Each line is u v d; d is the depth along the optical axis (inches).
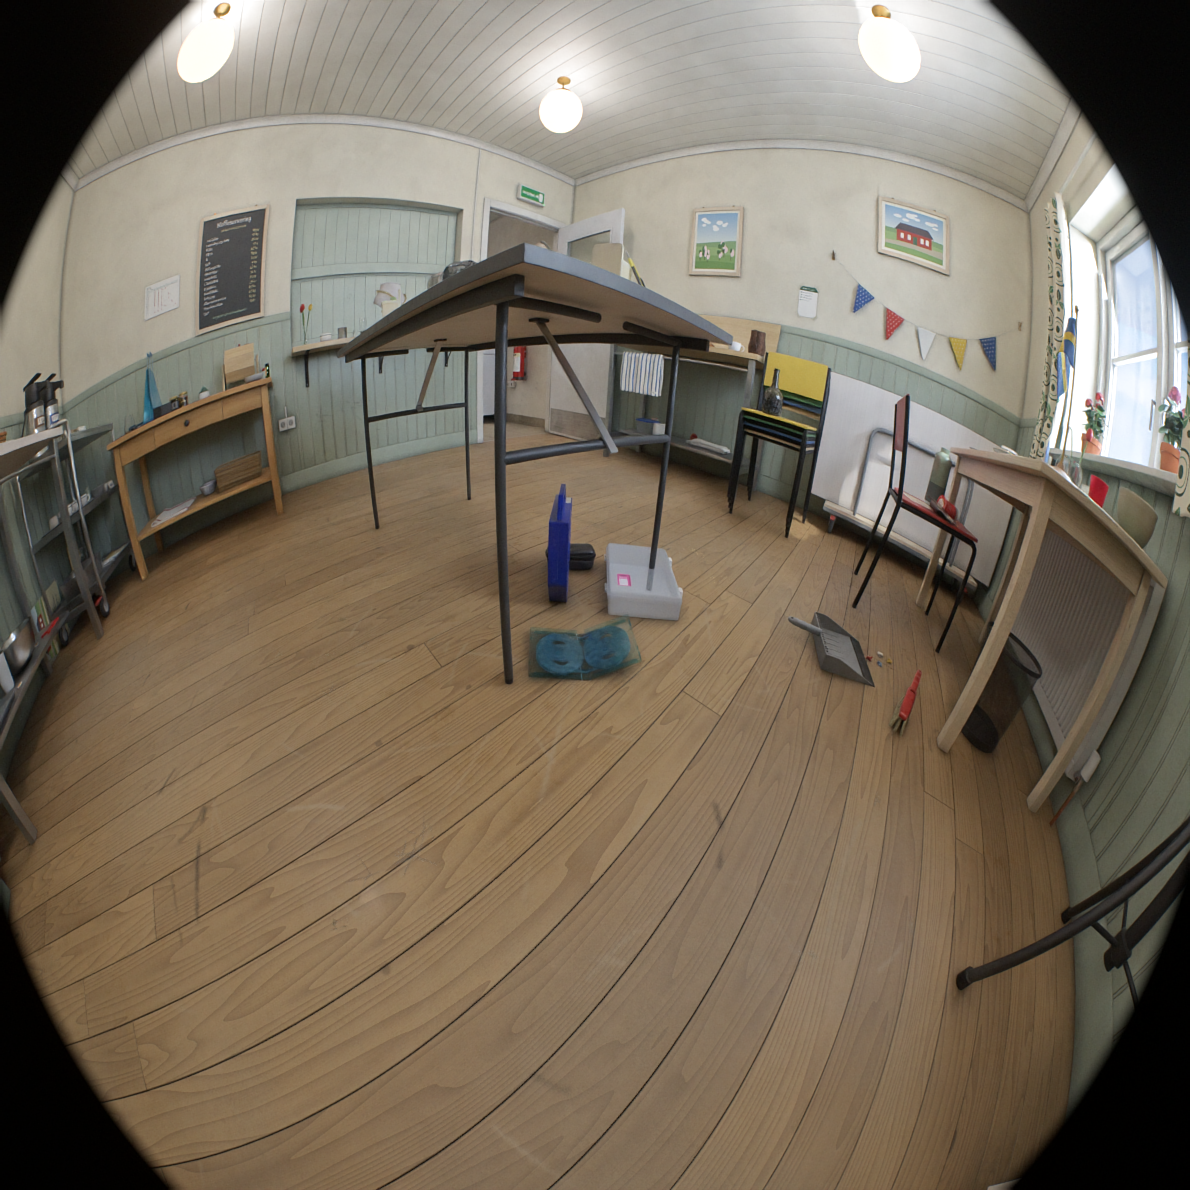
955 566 60.87
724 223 81.59
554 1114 9.31
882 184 44.30
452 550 55.08
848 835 21.61
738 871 20.56
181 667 26.09
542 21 28.11
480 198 87.81
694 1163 6.85
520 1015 13.39
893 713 32.16
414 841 20.52
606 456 118.83
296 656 32.30
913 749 27.65
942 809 21.36
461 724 29.19
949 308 46.84
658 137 72.41
